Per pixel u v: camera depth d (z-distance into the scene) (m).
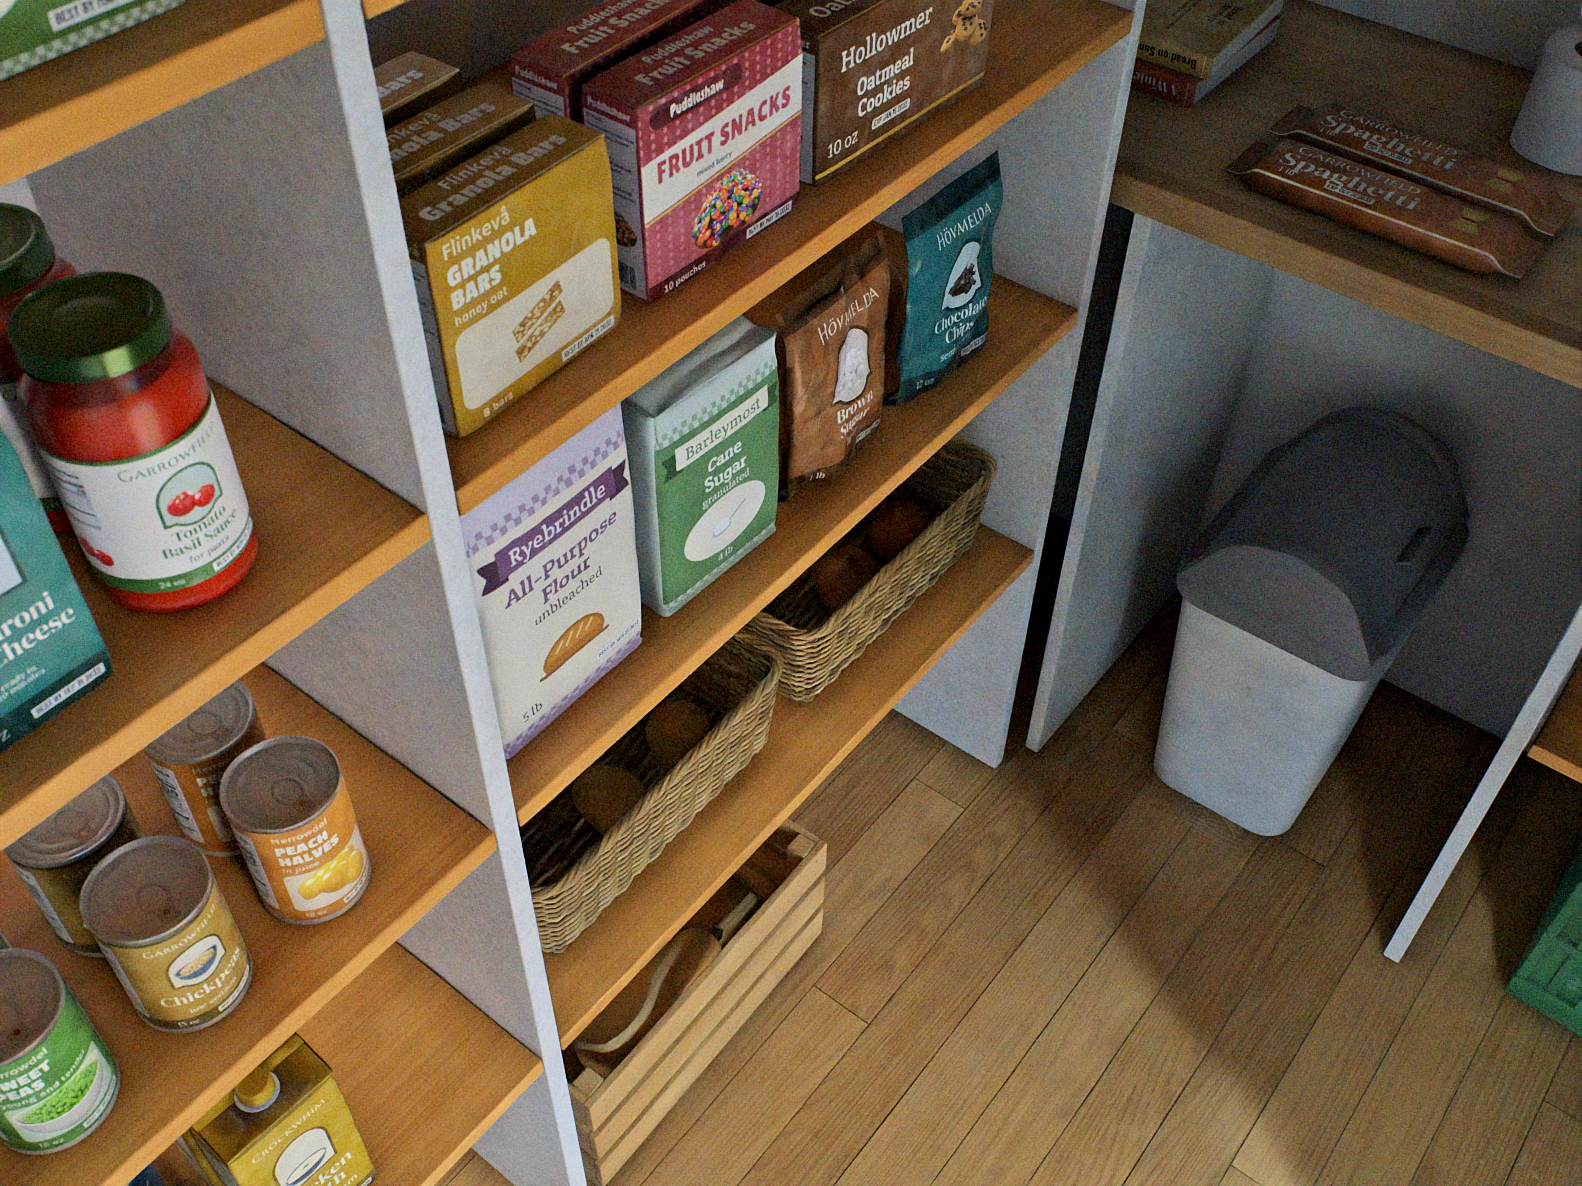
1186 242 1.607
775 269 1.035
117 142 0.841
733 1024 1.760
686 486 1.146
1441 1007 1.840
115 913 0.909
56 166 0.909
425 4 1.140
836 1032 1.803
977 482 1.667
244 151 0.759
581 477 1.030
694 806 1.480
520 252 0.869
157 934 0.895
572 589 1.079
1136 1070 1.776
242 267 0.832
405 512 0.859
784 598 1.707
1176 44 1.524
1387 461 1.793
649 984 1.736
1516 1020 1.829
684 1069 1.693
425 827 1.083
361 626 1.021
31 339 0.697
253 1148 1.083
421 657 0.986
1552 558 1.919
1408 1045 1.804
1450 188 1.392
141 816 1.085
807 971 1.859
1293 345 1.980
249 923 1.027
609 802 1.447
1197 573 1.767
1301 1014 1.830
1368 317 1.889
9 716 0.729
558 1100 1.393
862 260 1.255
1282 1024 1.820
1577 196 1.432
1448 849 1.718
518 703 1.096
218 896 0.939
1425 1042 1.807
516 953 1.208
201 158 0.791
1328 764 2.010
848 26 1.036
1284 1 1.707
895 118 1.136
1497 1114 1.746
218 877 1.051
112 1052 0.961
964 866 1.968
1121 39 1.334
